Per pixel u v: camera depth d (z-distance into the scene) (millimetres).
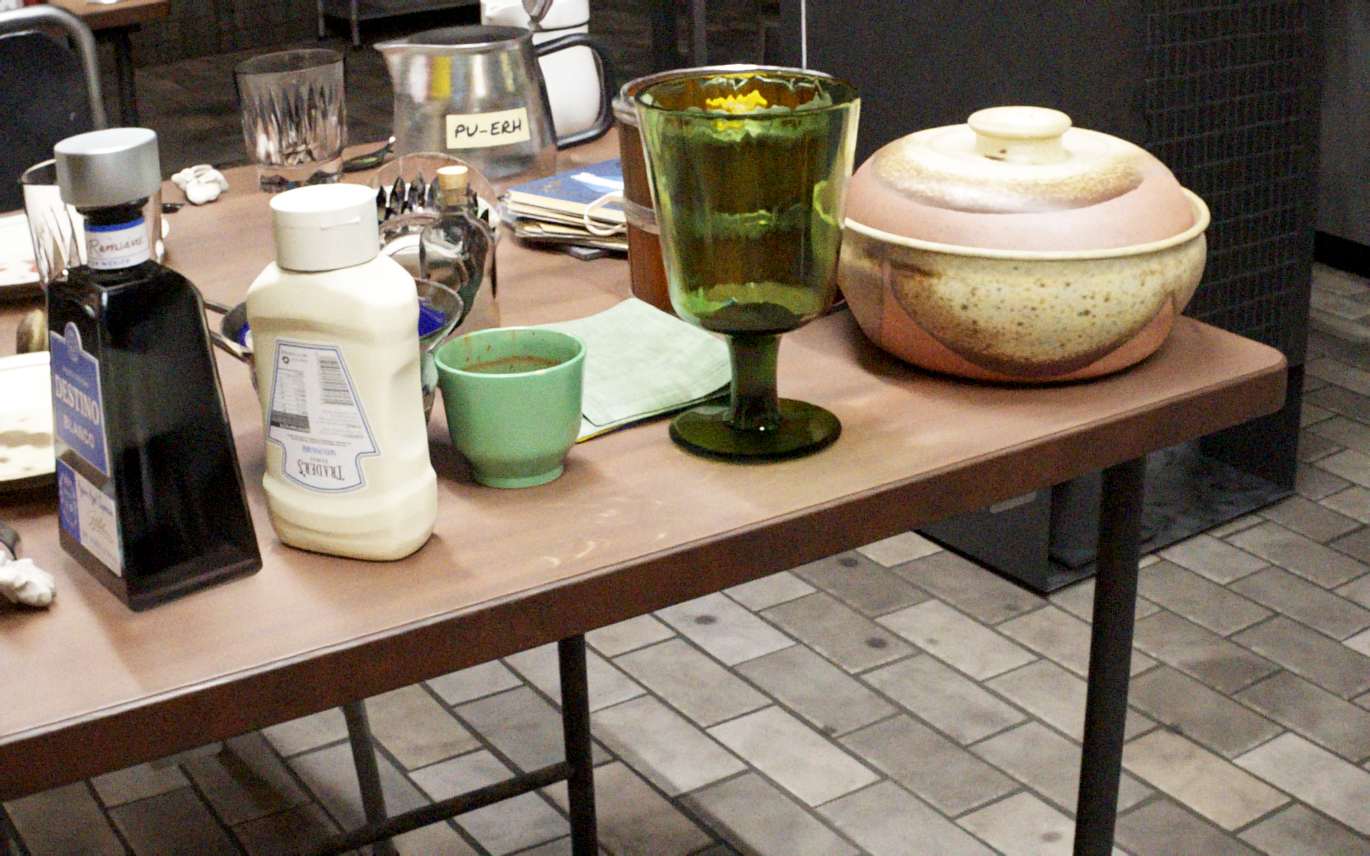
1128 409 885
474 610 716
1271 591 2349
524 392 793
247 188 1372
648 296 1040
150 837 1907
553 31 1405
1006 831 1876
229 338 830
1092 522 2413
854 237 918
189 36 6545
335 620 707
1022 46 2157
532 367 851
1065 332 880
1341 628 2244
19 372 946
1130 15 2147
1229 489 2626
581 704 1672
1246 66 2270
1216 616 2294
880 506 811
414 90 1286
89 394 697
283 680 679
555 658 2268
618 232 1162
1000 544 2408
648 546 761
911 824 1897
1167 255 885
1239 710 2072
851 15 2409
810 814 1930
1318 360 3168
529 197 1190
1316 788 1907
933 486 825
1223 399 918
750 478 823
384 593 728
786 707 2142
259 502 816
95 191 675
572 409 813
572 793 1708
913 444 853
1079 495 2400
